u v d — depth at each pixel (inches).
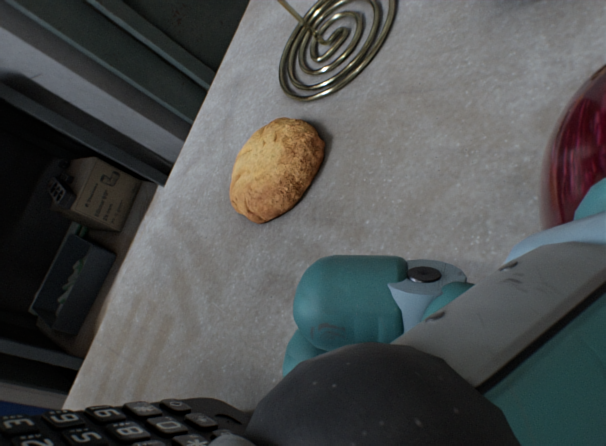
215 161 12.52
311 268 4.57
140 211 73.03
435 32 9.36
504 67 8.06
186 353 10.34
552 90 7.36
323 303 4.30
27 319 79.80
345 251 8.69
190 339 10.44
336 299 4.28
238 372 9.19
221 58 58.68
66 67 49.92
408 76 9.37
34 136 77.46
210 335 10.09
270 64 12.65
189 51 56.07
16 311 81.02
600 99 4.24
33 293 82.35
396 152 8.82
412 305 4.11
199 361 9.99
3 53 52.73
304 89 11.14
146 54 53.51
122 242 72.85
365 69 10.23
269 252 9.93
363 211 8.78
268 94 12.17
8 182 78.20
